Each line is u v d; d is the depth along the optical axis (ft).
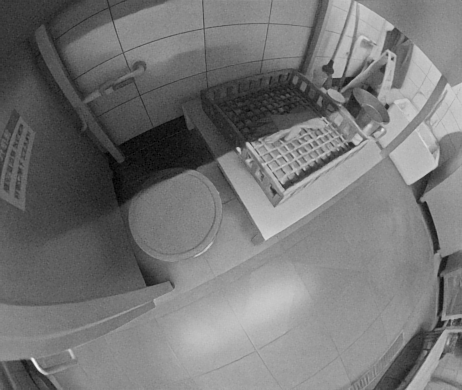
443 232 1.716
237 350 1.832
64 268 0.743
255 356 1.796
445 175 1.551
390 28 1.211
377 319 1.838
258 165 1.651
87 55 1.097
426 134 2.150
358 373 1.481
